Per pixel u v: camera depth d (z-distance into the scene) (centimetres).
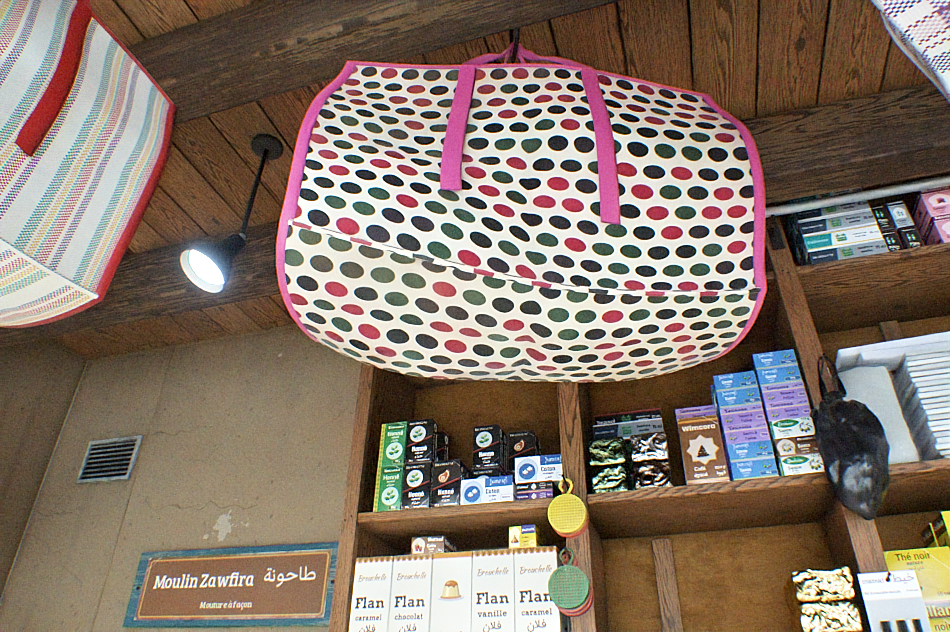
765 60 139.5
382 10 111.0
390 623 134.8
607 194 80.5
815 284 152.1
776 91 146.3
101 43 86.4
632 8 130.1
